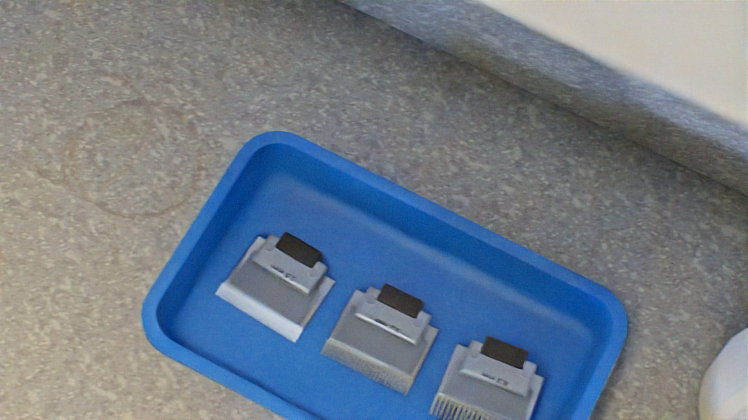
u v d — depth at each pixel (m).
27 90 0.780
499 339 0.734
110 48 0.793
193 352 0.693
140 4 0.805
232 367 0.719
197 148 0.771
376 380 0.721
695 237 0.766
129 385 0.716
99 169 0.763
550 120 0.790
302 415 0.684
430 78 0.797
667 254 0.761
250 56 0.796
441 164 0.775
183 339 0.722
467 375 0.714
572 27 0.159
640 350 0.739
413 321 0.724
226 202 0.731
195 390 0.717
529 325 0.738
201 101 0.783
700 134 0.750
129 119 0.776
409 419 0.714
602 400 0.727
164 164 0.766
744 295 0.754
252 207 0.754
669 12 0.149
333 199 0.757
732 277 0.758
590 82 0.759
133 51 0.793
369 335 0.723
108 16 0.801
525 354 0.716
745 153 0.744
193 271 0.726
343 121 0.783
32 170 0.760
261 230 0.751
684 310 0.749
